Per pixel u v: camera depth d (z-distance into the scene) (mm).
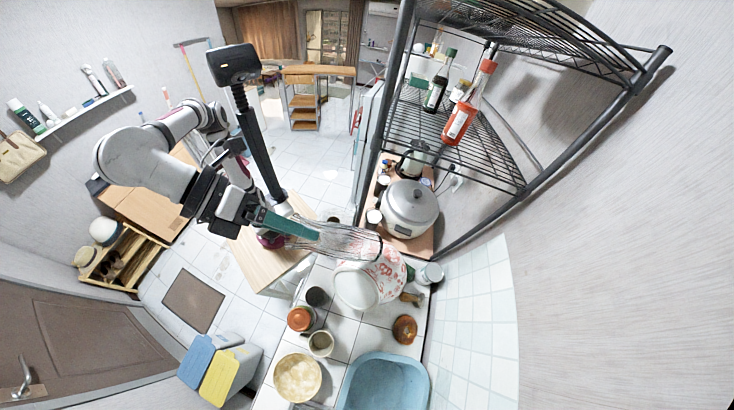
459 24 398
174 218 1195
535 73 308
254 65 257
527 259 261
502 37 343
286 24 3436
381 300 410
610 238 121
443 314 473
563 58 215
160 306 882
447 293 506
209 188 148
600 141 151
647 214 80
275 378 331
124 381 264
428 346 461
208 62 211
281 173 1992
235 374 549
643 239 80
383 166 912
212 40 1148
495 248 368
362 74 4296
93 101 477
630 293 78
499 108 481
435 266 560
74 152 466
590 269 137
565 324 140
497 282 319
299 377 370
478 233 464
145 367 401
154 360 482
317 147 2387
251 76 278
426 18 475
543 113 285
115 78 545
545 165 270
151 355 494
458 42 1107
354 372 333
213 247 1310
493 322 277
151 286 949
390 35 3303
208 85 1354
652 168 77
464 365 285
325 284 582
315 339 453
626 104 106
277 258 680
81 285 456
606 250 122
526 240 280
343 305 541
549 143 264
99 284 577
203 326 894
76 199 518
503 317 259
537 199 277
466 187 623
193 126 204
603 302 104
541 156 284
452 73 671
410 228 616
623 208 110
